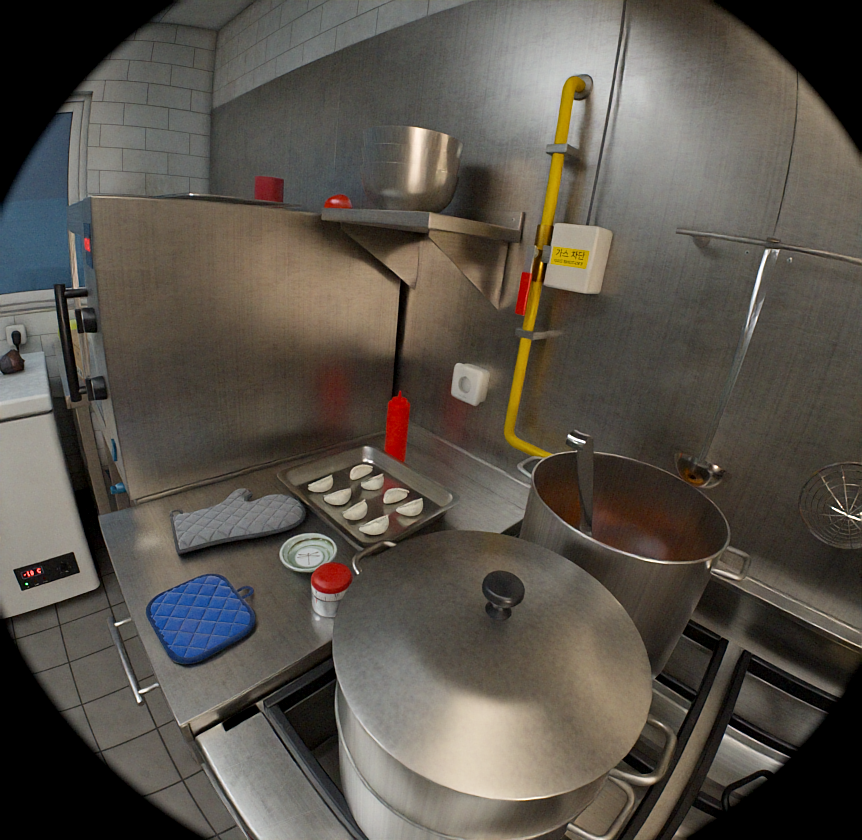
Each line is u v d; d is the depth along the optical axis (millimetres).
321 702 580
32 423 1182
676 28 563
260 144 1517
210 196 789
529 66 750
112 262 636
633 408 752
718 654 616
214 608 587
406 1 918
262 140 1501
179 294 732
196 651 518
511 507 955
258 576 674
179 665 504
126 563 647
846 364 519
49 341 1661
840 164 466
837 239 496
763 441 614
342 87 1133
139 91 1563
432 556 437
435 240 721
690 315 657
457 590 388
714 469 586
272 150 1461
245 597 622
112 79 1455
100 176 1593
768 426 606
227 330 819
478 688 301
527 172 804
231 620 573
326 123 1213
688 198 622
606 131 671
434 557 435
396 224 715
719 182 586
